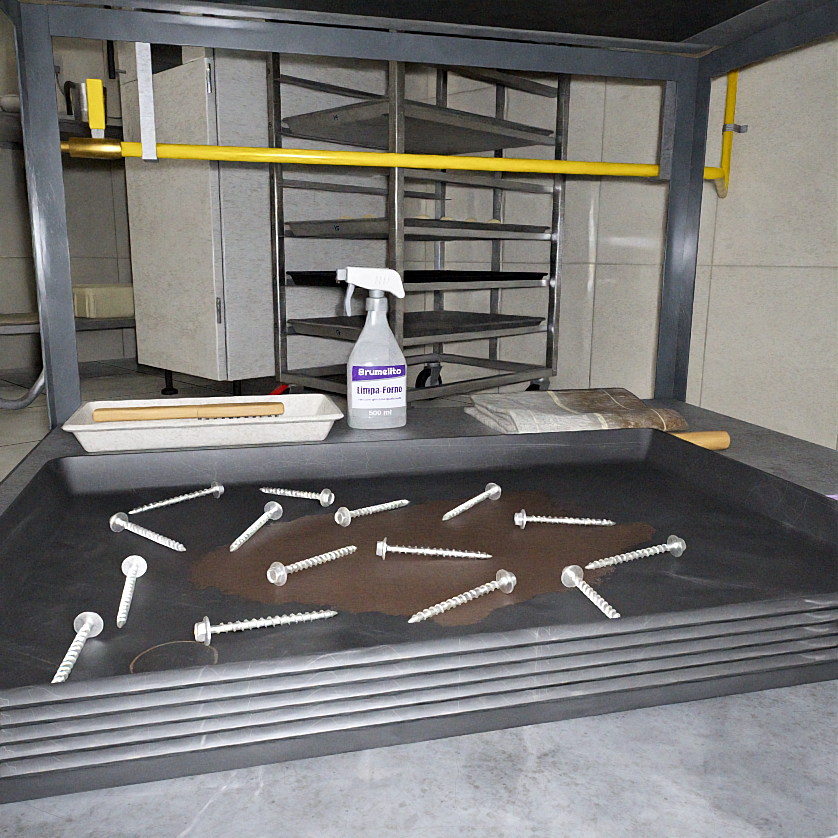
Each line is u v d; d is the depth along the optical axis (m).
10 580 0.492
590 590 0.475
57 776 0.341
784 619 0.409
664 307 1.354
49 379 1.108
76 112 2.610
